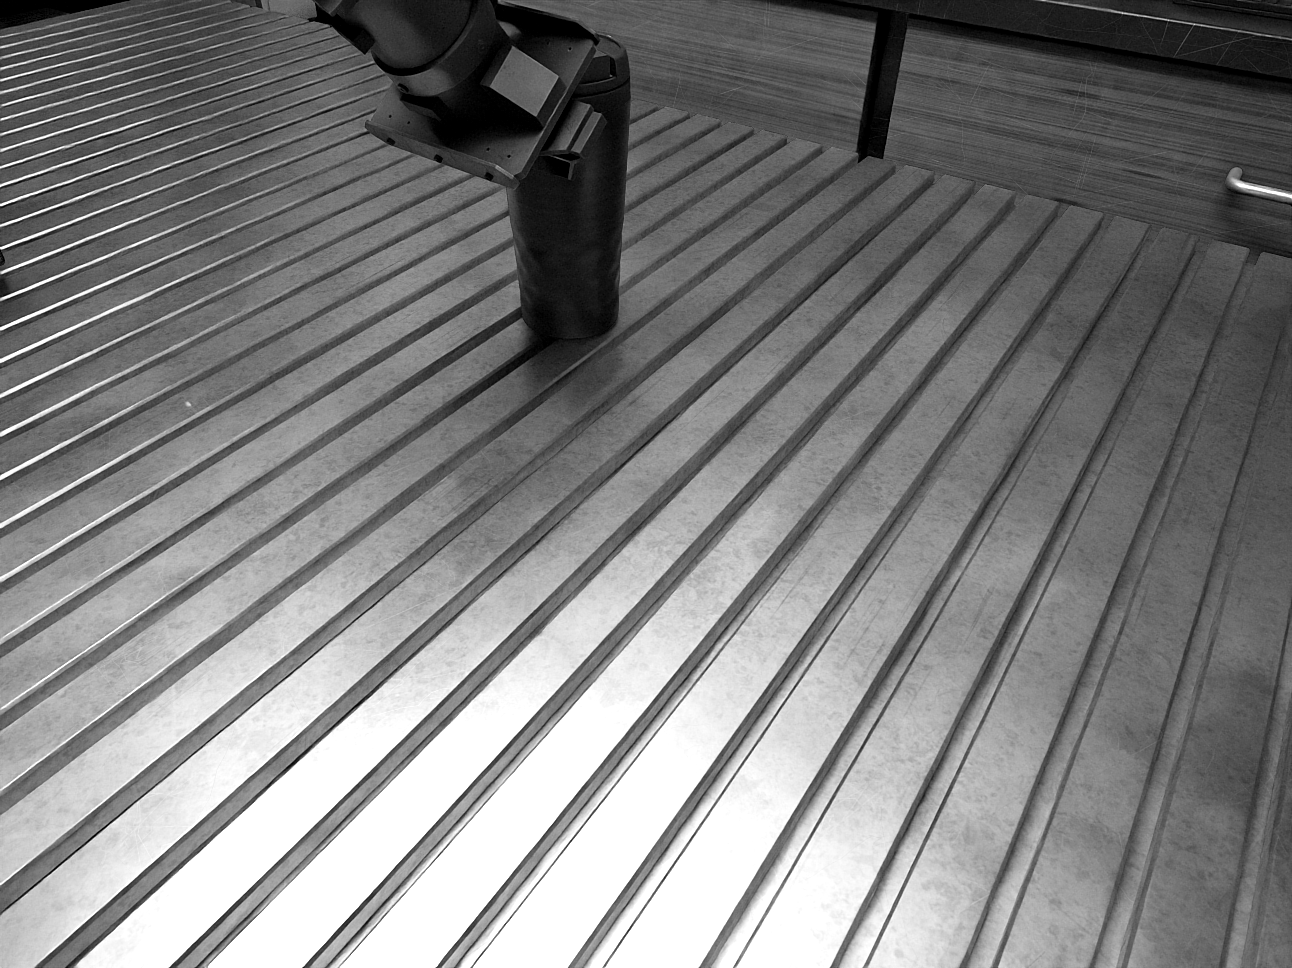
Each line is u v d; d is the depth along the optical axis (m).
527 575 0.481
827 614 0.476
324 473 0.539
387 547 0.494
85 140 0.910
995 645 0.454
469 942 0.348
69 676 0.435
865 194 0.865
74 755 0.406
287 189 0.831
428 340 0.648
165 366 0.618
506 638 0.450
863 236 0.786
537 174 0.573
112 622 0.452
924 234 0.794
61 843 0.369
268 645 0.443
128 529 0.501
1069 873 0.366
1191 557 0.501
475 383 0.611
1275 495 0.541
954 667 0.441
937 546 0.503
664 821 0.379
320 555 0.490
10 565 0.479
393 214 0.807
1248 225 0.842
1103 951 0.355
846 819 0.381
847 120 0.990
